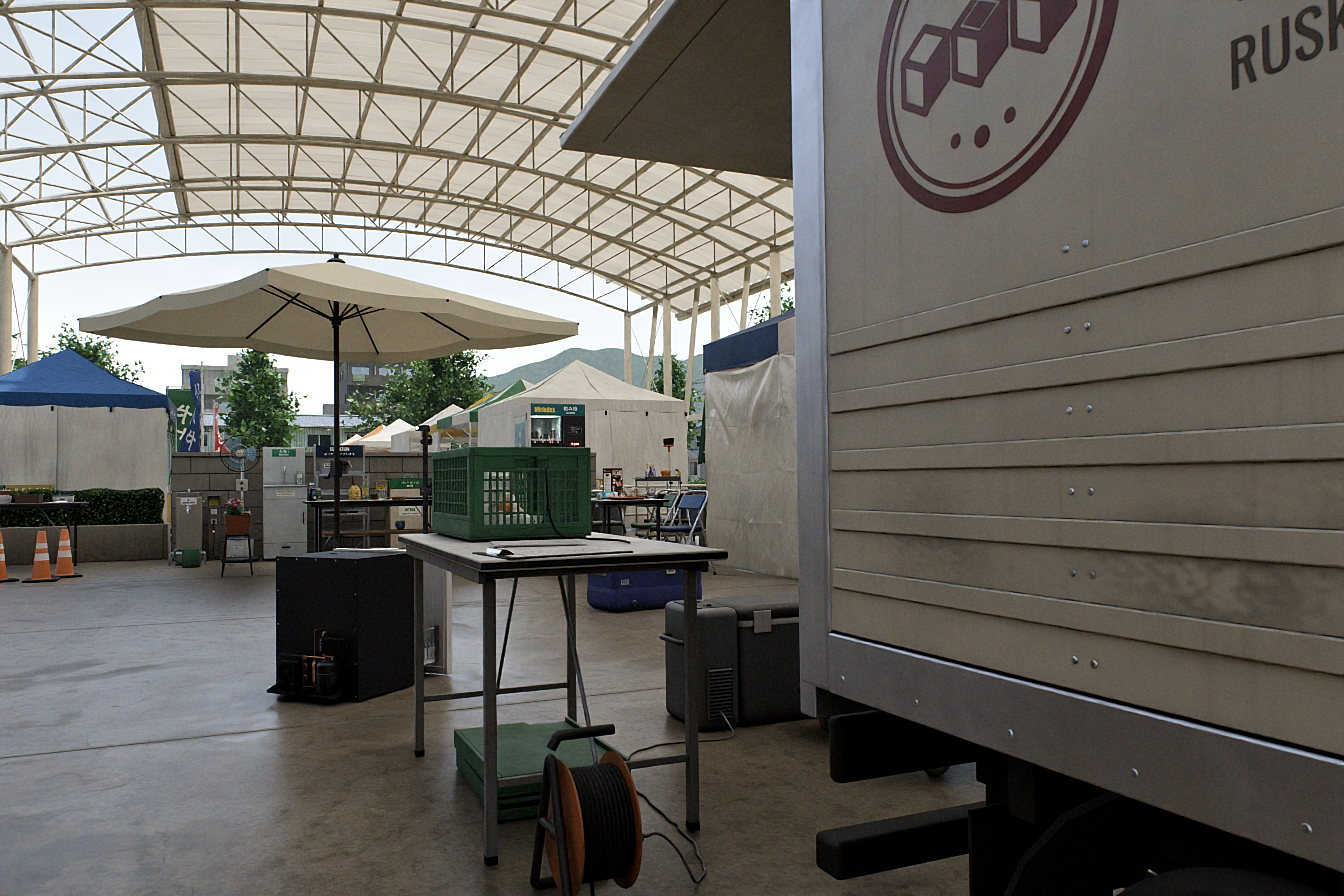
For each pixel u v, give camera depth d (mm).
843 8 1312
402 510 11514
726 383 9524
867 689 1253
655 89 2269
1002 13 1038
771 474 8677
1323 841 726
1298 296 749
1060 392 966
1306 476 743
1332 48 725
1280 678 762
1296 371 750
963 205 1094
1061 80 964
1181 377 842
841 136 1317
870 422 1257
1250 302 784
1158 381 863
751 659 3398
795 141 1414
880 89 1236
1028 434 1005
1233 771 792
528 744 2769
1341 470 720
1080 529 939
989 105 1057
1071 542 949
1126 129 894
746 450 9109
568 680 3291
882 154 1233
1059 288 962
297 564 3984
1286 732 758
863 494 1271
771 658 3431
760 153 2671
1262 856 866
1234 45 796
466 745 2785
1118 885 1104
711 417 9766
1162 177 859
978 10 1072
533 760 2610
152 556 11341
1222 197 807
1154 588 867
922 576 1161
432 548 2628
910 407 1182
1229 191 801
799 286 1404
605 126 2468
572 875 1893
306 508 11120
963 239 1095
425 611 4401
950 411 1115
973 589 1076
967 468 1089
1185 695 838
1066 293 954
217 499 11219
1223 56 806
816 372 1363
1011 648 1027
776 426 8617
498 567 2115
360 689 3850
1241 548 788
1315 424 735
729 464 9412
